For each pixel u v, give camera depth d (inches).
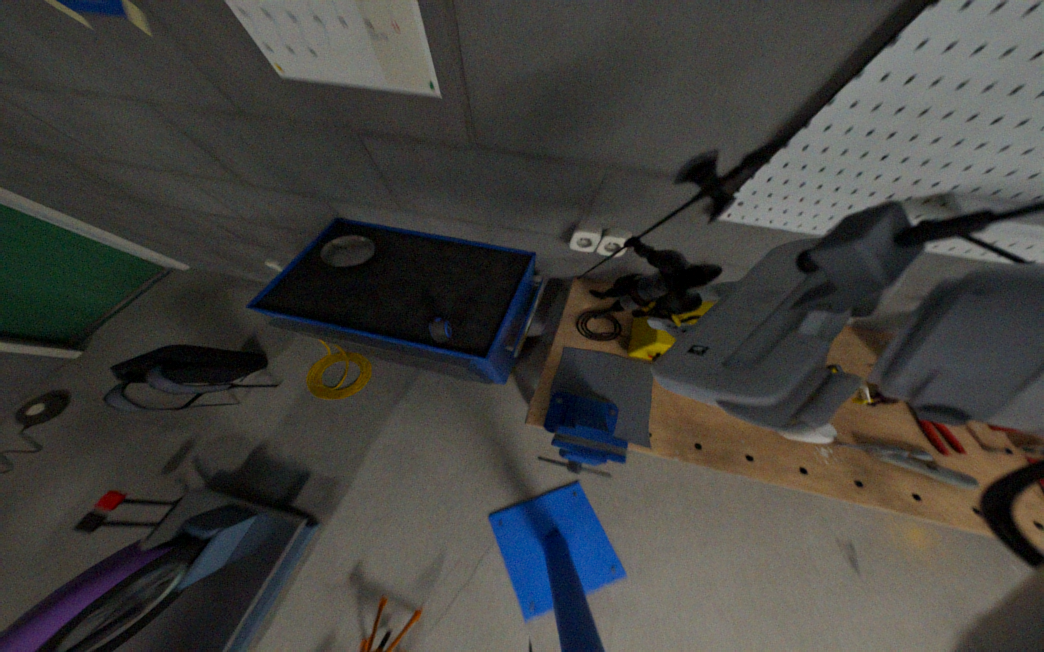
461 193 22.39
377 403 56.32
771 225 17.80
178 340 62.75
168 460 50.82
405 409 55.80
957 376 3.97
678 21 10.49
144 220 46.02
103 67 18.39
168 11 14.17
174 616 35.70
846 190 14.57
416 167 20.75
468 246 29.08
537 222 23.76
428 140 18.19
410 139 18.43
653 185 17.65
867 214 4.21
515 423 54.71
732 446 22.54
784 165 14.05
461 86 14.49
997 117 10.60
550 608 41.28
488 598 42.11
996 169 12.20
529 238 26.30
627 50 11.63
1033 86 9.64
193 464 50.55
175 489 48.60
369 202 26.50
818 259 4.43
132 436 52.75
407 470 50.46
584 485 49.60
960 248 16.35
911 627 41.07
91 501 47.60
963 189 13.27
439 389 57.89
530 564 43.75
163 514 46.81
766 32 10.26
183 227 45.04
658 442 22.62
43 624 24.18
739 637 40.35
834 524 47.18
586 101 13.85
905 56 9.64
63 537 45.15
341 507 47.58
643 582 43.22
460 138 17.51
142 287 69.88
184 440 52.51
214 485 48.97
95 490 48.40
